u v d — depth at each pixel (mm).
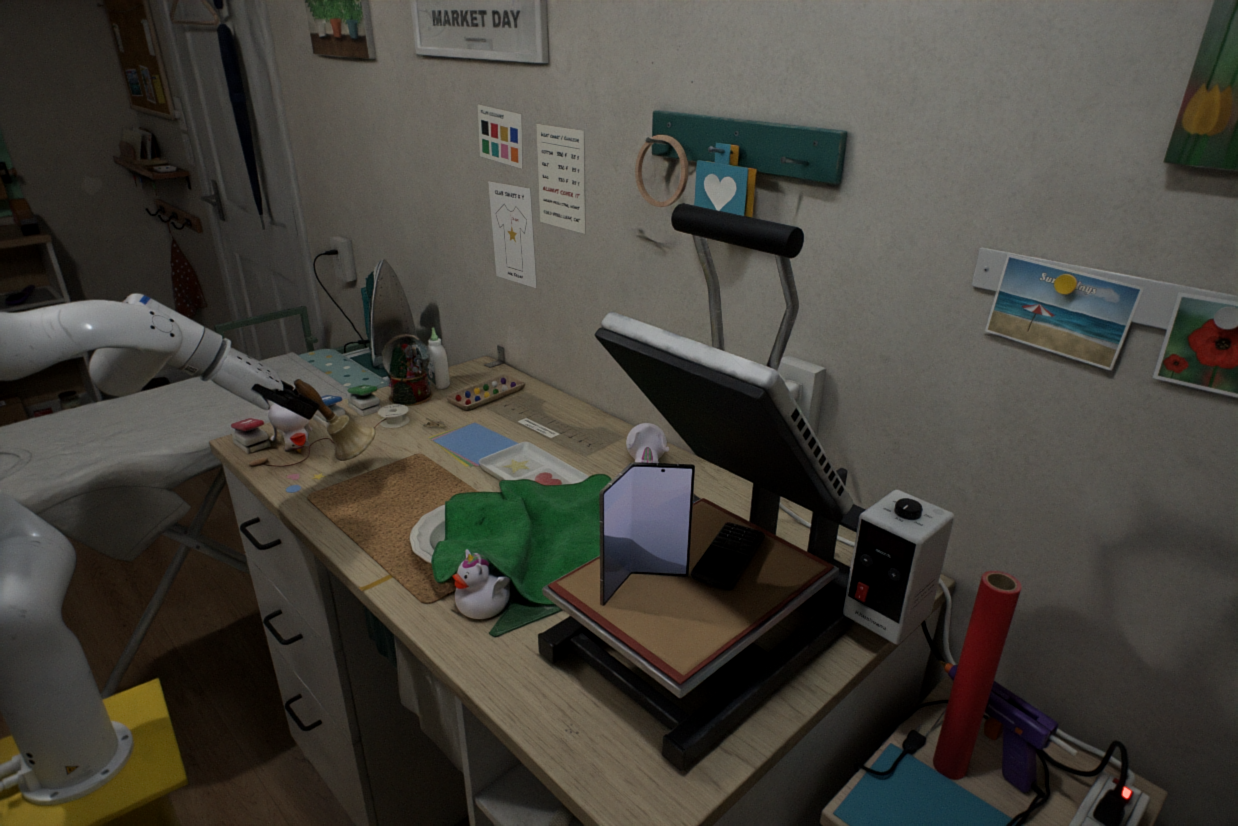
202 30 2616
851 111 1064
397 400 1668
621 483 888
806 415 1238
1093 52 849
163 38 2887
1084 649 1062
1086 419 969
